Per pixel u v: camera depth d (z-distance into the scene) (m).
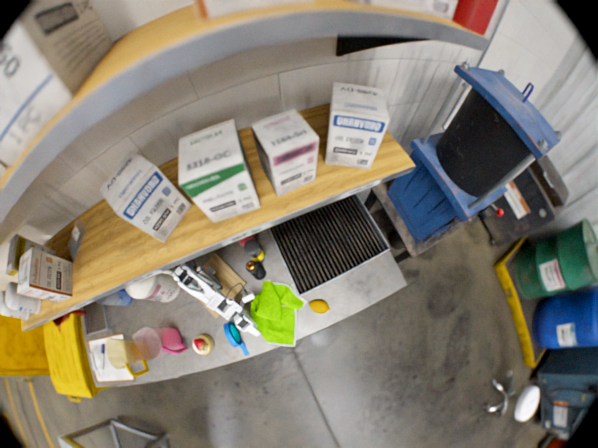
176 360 0.655
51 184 0.330
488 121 0.347
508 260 1.414
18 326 0.474
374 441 1.091
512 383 0.967
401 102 0.658
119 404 1.190
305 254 0.793
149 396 1.264
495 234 1.551
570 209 0.870
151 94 0.336
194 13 0.144
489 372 1.167
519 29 0.290
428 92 0.638
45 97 0.071
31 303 0.304
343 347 1.432
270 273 0.776
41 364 0.531
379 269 0.761
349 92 0.343
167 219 0.385
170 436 1.116
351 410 1.229
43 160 0.096
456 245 1.667
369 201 1.085
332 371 1.367
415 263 1.637
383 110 0.322
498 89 0.307
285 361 1.414
